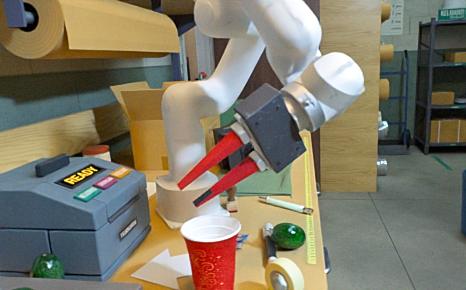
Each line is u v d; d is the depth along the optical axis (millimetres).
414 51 4767
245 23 667
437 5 4604
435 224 2735
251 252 657
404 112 4957
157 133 1173
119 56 1156
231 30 656
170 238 728
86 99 1328
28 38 807
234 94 821
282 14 546
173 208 779
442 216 2858
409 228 2698
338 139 3388
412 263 2252
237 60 783
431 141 4543
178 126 755
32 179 604
